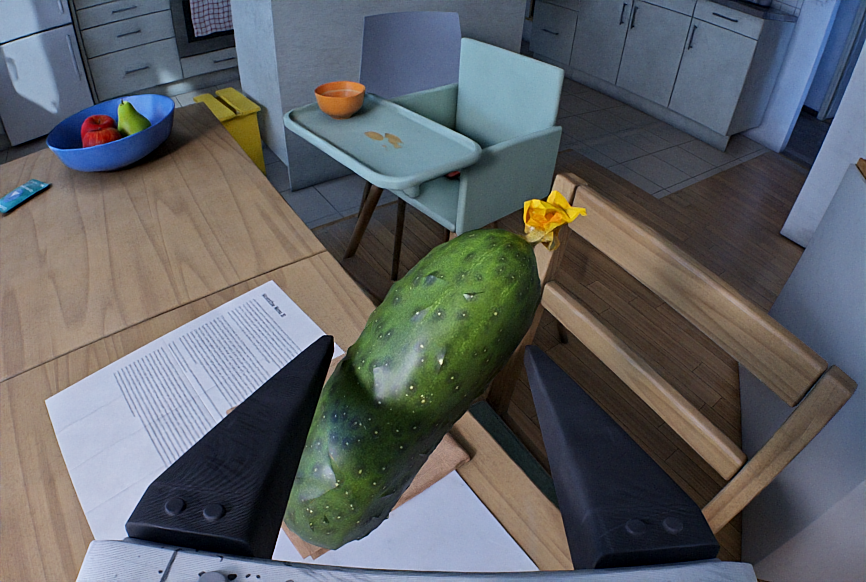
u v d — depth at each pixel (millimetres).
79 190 745
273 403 135
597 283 1808
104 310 540
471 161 901
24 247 623
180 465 106
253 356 507
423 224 2017
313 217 2018
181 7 2701
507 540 381
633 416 1376
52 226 665
